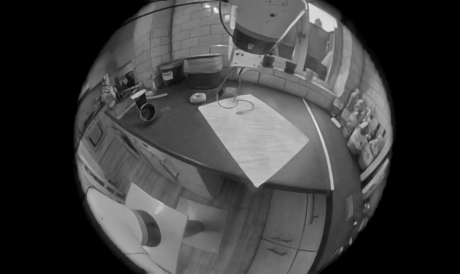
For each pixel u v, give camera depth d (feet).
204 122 1.315
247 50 0.563
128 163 3.543
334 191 0.695
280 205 2.098
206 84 1.934
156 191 3.071
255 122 1.365
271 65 2.028
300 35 1.304
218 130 1.226
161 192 3.100
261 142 1.143
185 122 1.301
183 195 3.211
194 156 0.979
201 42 1.876
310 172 0.898
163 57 1.979
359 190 0.546
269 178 0.870
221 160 0.974
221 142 1.117
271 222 2.069
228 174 0.905
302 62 1.960
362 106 1.037
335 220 0.440
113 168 2.994
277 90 2.314
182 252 1.609
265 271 0.661
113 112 1.586
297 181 0.840
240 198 3.352
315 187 0.775
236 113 1.471
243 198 3.355
